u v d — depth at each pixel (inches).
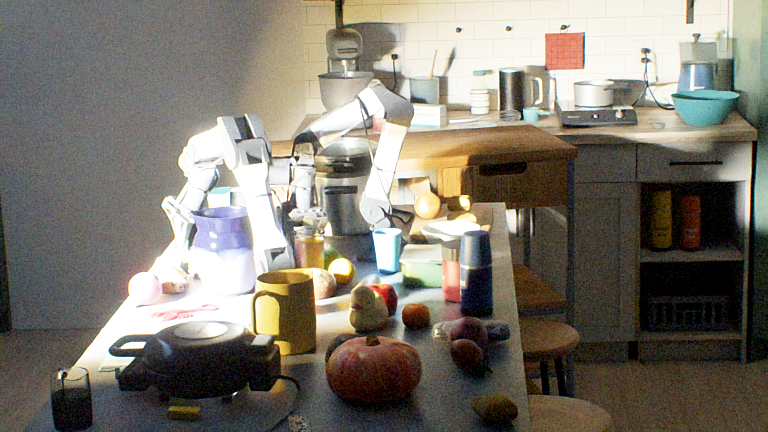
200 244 135.97
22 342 247.20
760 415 204.02
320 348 121.56
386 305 128.87
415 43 239.41
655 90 238.82
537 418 134.25
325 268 143.66
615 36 237.24
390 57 239.96
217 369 107.87
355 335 116.75
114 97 244.79
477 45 238.89
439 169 187.62
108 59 243.41
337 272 138.65
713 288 237.27
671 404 209.26
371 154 147.85
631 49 237.56
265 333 120.05
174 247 156.42
